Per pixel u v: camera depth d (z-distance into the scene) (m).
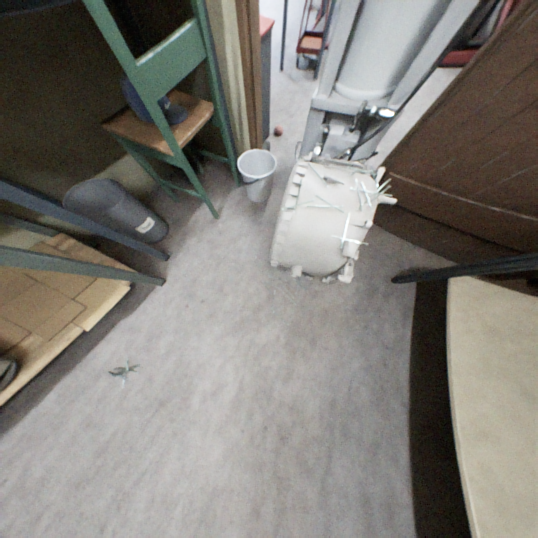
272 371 0.683
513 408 0.480
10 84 0.627
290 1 2.336
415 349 0.720
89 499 0.581
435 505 0.571
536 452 0.454
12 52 0.618
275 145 1.314
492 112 0.509
